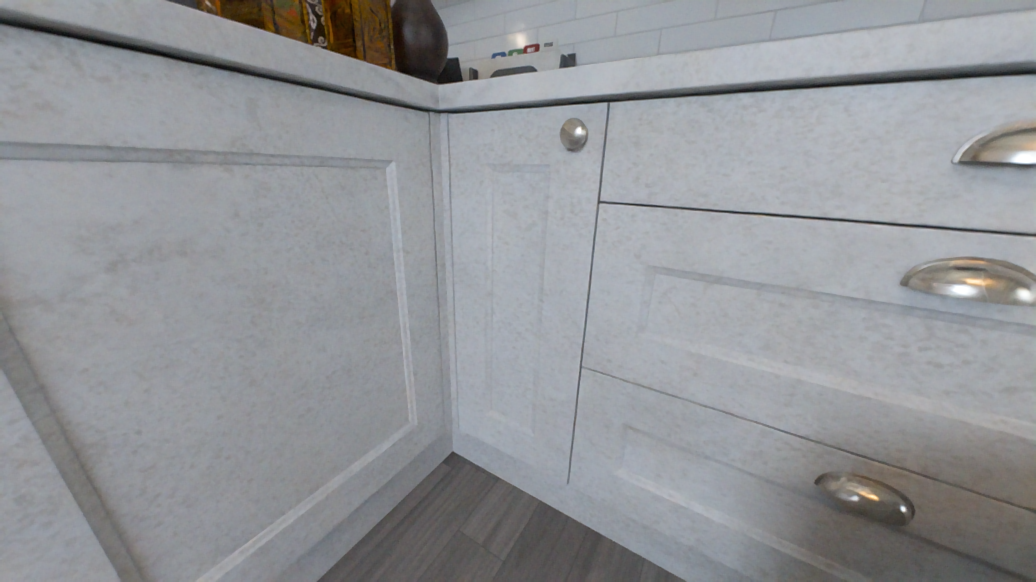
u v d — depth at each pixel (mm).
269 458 493
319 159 466
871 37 317
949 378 372
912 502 412
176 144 341
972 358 359
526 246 614
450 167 645
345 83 452
